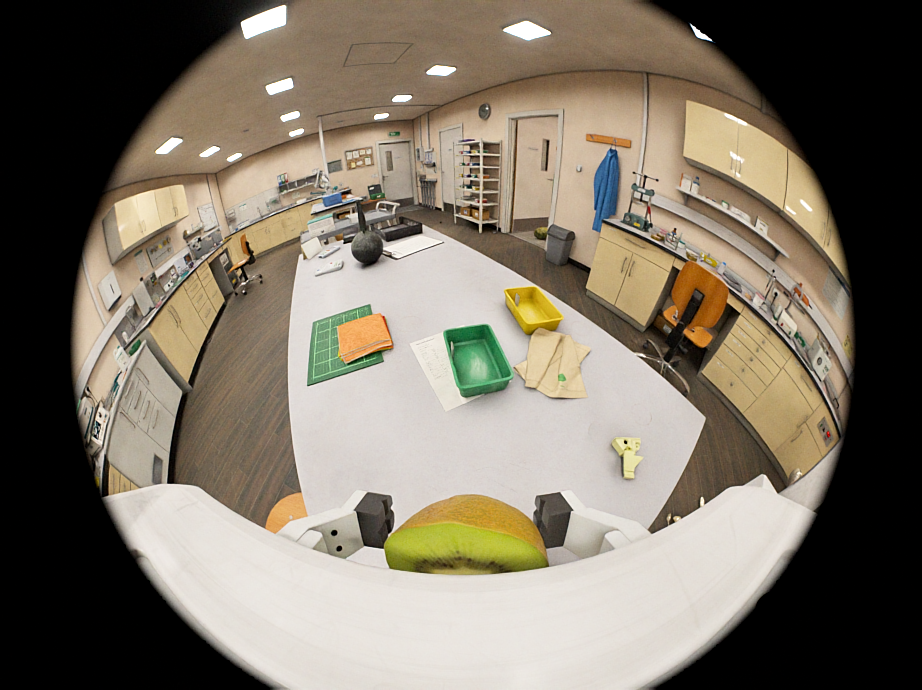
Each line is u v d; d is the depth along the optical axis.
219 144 1.343
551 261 2.941
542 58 1.136
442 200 5.135
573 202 2.472
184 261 1.622
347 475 0.373
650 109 0.990
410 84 2.036
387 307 0.771
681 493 0.822
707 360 1.346
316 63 0.795
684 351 1.065
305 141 3.523
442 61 1.381
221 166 2.326
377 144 4.570
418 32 0.722
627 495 0.321
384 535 0.066
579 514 0.060
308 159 3.892
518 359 0.588
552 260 2.917
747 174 0.479
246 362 1.665
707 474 0.841
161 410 0.813
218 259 2.434
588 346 0.618
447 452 0.417
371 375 0.556
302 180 4.155
